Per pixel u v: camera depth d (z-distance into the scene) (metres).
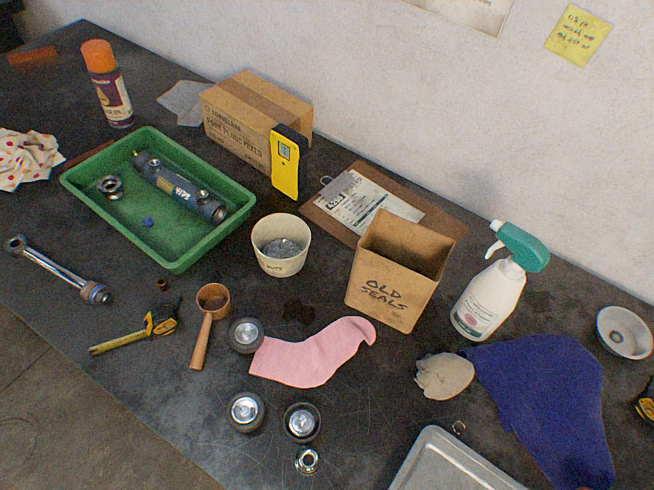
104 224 0.873
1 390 1.497
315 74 1.037
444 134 0.950
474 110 0.871
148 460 1.418
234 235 0.888
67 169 0.951
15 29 1.486
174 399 0.686
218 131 1.004
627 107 0.709
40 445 1.409
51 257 0.816
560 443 0.694
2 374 1.529
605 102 0.723
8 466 1.362
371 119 1.036
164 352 0.730
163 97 1.125
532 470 0.673
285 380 0.719
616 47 0.661
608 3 0.628
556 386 0.731
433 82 0.880
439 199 1.004
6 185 0.902
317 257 0.875
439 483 0.647
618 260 0.916
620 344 0.807
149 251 0.781
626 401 0.755
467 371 0.723
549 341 0.761
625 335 0.819
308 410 0.687
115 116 1.014
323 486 0.634
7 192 0.897
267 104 0.959
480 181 0.982
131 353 0.723
